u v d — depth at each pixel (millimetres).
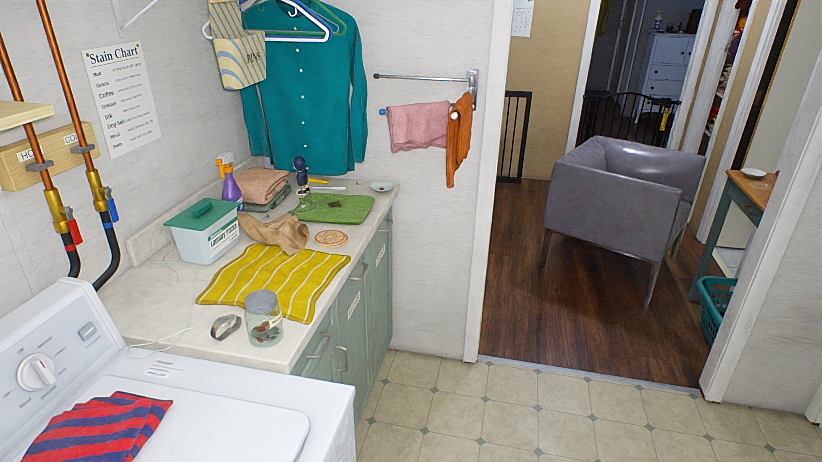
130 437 851
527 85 4209
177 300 1320
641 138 5746
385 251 2095
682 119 4062
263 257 1507
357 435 2028
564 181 2862
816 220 1784
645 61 6168
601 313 2784
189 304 1306
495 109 1831
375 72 1876
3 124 795
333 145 1912
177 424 920
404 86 1877
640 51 6226
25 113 828
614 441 2026
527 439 2027
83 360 1039
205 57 1696
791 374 2086
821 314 1940
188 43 1602
